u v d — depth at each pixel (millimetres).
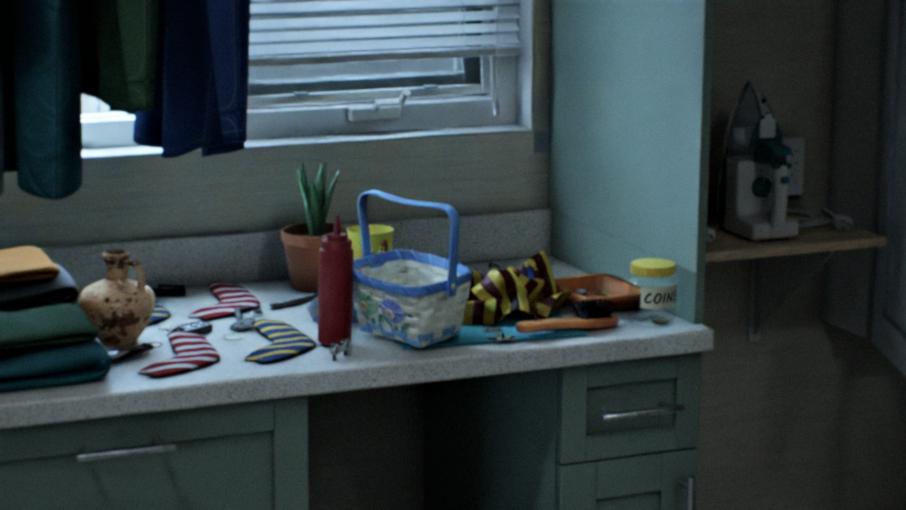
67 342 3199
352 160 3906
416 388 4053
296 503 3345
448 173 3987
